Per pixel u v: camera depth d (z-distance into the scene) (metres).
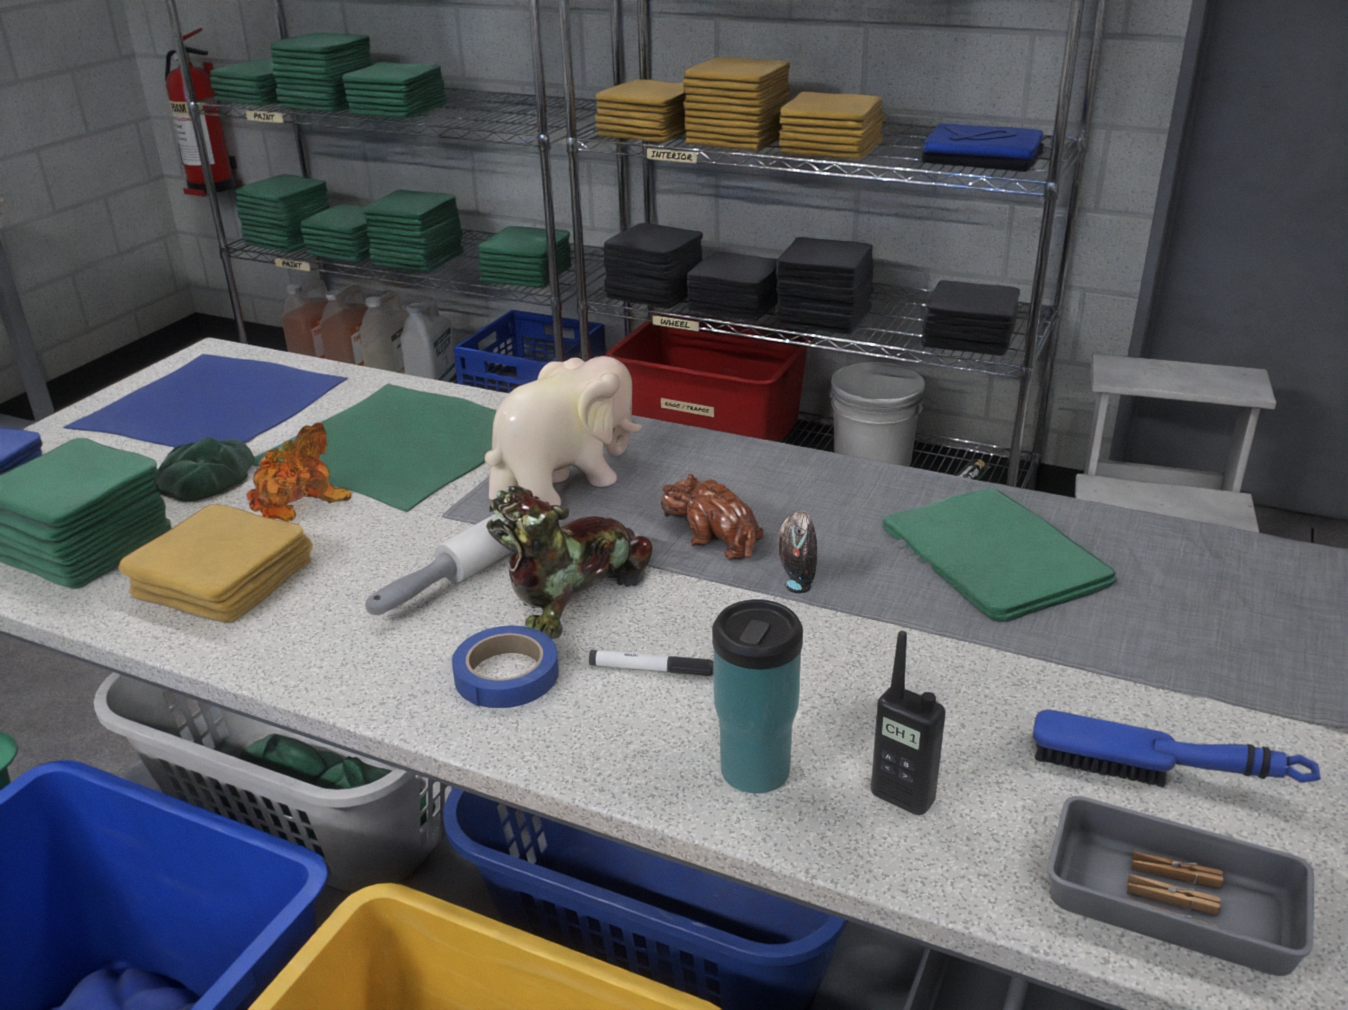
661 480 1.664
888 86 3.044
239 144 4.039
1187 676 1.271
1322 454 3.168
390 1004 1.278
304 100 3.324
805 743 1.197
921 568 1.449
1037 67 2.875
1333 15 2.710
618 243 3.136
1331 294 2.979
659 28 3.228
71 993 1.415
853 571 1.457
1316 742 1.181
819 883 1.044
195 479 1.646
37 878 1.406
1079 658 1.302
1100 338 3.115
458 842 1.619
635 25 3.253
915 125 3.032
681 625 1.373
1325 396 3.097
